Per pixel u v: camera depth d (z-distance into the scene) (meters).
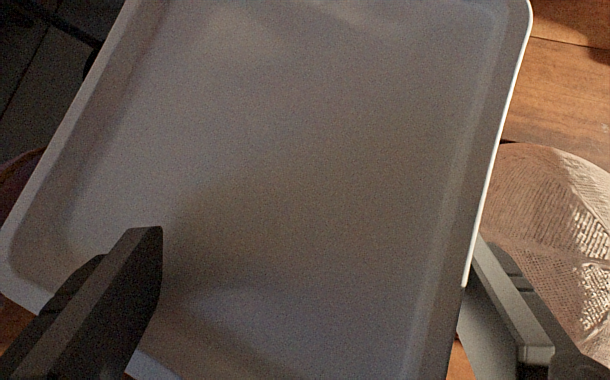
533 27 0.491
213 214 0.107
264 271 0.100
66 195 0.119
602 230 0.314
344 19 0.112
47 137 1.072
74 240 0.115
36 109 1.091
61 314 0.076
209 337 0.100
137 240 0.095
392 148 0.100
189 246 0.106
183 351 0.097
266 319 0.097
